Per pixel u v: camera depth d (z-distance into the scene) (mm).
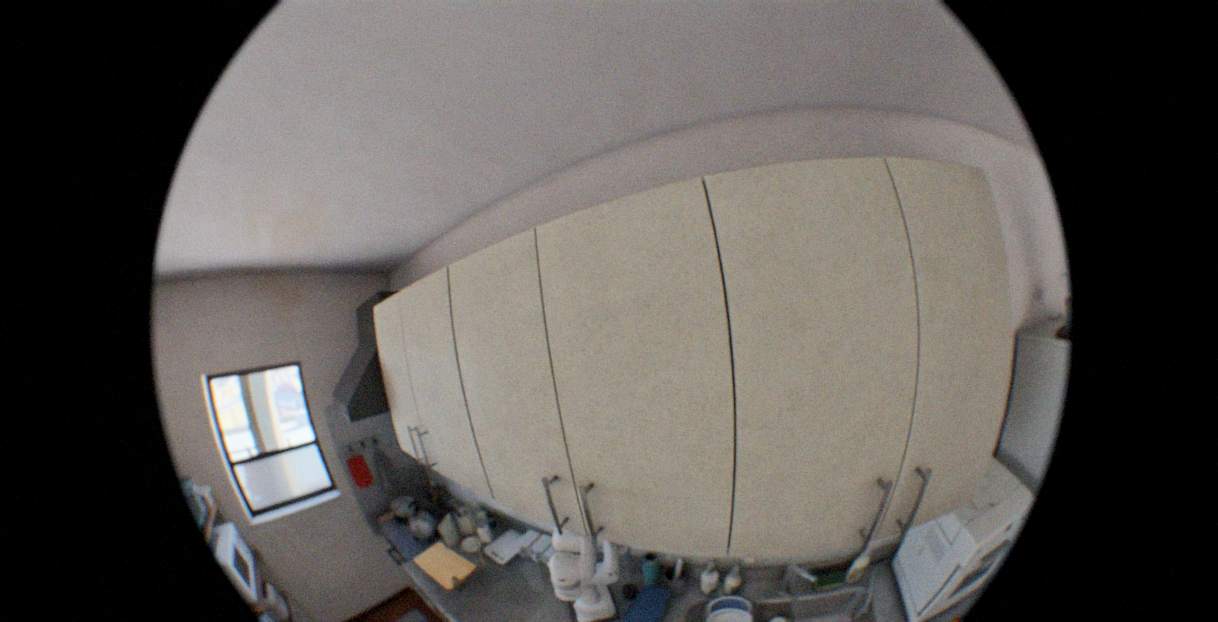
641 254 415
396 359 850
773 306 338
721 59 387
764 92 478
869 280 270
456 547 947
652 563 729
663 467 424
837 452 297
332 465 944
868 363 276
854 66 273
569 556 530
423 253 1308
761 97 501
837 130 478
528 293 517
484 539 1024
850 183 264
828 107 469
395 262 1390
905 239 231
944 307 202
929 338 220
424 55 262
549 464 535
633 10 269
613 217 430
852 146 466
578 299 469
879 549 418
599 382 464
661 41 350
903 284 241
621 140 731
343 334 1213
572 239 466
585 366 474
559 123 608
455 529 1028
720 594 620
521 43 318
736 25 279
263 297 670
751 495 359
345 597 512
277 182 301
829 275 298
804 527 314
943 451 187
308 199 467
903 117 340
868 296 272
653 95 529
